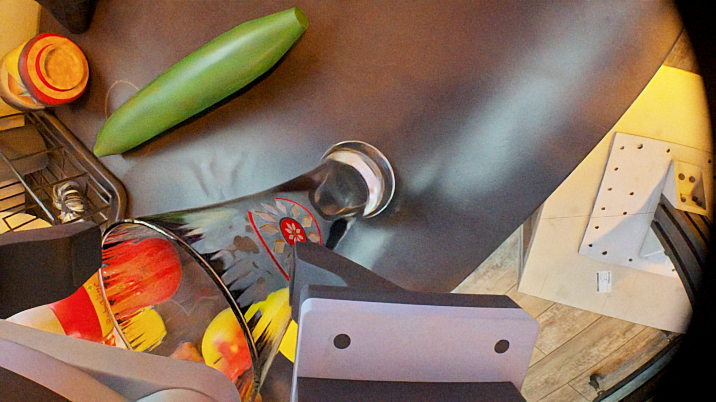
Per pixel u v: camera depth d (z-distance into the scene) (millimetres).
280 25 243
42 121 490
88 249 125
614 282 576
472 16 211
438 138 244
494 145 227
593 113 192
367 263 303
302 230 163
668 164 480
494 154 228
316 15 261
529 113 210
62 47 381
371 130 266
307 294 65
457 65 224
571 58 190
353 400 57
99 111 439
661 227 488
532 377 1179
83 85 412
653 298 544
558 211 598
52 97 382
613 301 585
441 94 234
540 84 203
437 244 266
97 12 388
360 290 68
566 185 580
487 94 220
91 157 467
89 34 406
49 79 371
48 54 375
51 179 564
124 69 391
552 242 617
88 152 472
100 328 344
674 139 473
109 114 430
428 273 277
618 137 512
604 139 531
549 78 199
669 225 447
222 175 360
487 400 57
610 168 529
